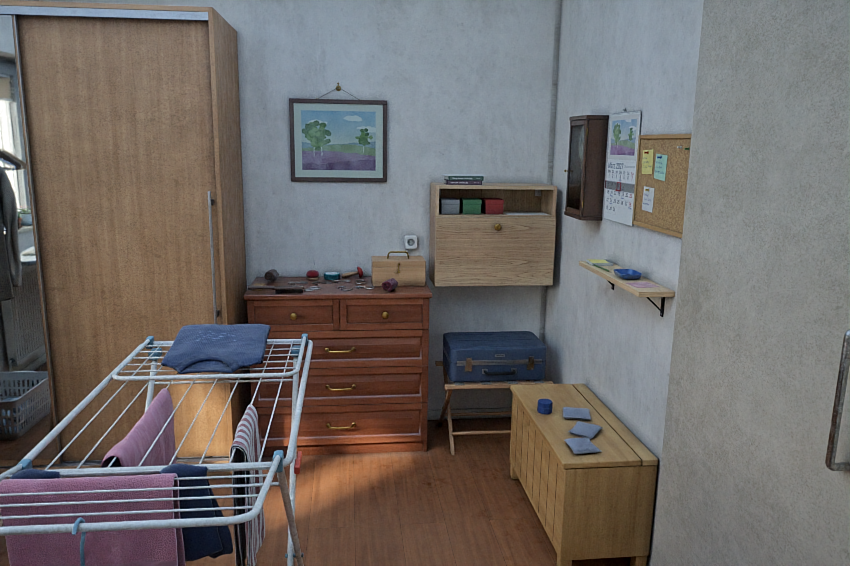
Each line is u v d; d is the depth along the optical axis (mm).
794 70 1607
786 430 1649
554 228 3498
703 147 2026
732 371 1882
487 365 3412
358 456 3433
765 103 1721
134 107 2838
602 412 2859
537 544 2698
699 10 2139
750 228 1792
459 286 3767
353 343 3311
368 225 3637
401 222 3655
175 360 1866
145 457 1380
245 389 3545
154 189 2915
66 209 2889
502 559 2596
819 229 1527
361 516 2881
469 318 3812
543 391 3092
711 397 1993
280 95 3447
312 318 3266
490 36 3509
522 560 2592
